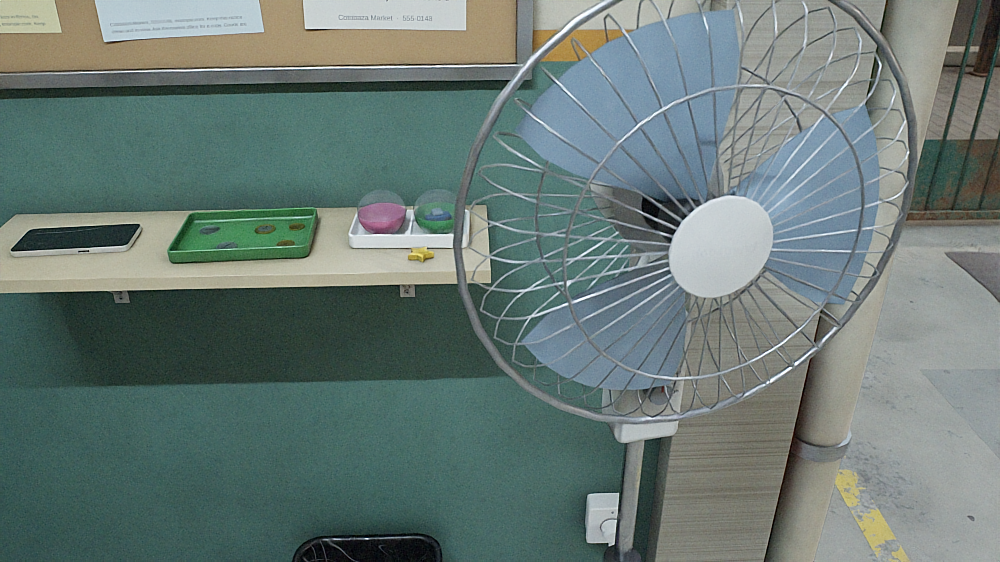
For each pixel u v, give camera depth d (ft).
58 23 3.214
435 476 4.513
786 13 3.184
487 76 3.390
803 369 4.037
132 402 4.175
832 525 6.164
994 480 6.588
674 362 2.483
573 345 2.281
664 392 2.580
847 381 4.132
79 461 4.349
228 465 4.407
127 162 3.550
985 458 6.829
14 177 3.556
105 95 3.402
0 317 3.896
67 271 3.146
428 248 3.329
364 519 4.646
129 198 3.632
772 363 4.009
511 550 4.823
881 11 3.195
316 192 3.663
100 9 3.193
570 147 2.056
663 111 1.865
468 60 3.373
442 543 4.768
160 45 3.280
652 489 4.638
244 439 4.325
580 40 3.389
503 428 4.370
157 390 4.146
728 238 2.046
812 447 4.343
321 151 3.570
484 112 3.520
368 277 3.152
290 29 3.276
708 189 1.984
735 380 4.049
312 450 4.383
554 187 3.706
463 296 2.133
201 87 3.407
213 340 4.016
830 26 3.216
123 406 4.185
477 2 3.261
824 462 4.391
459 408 4.291
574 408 2.403
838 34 3.233
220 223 3.514
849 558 5.873
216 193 3.641
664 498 4.417
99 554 4.692
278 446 4.359
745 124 3.401
